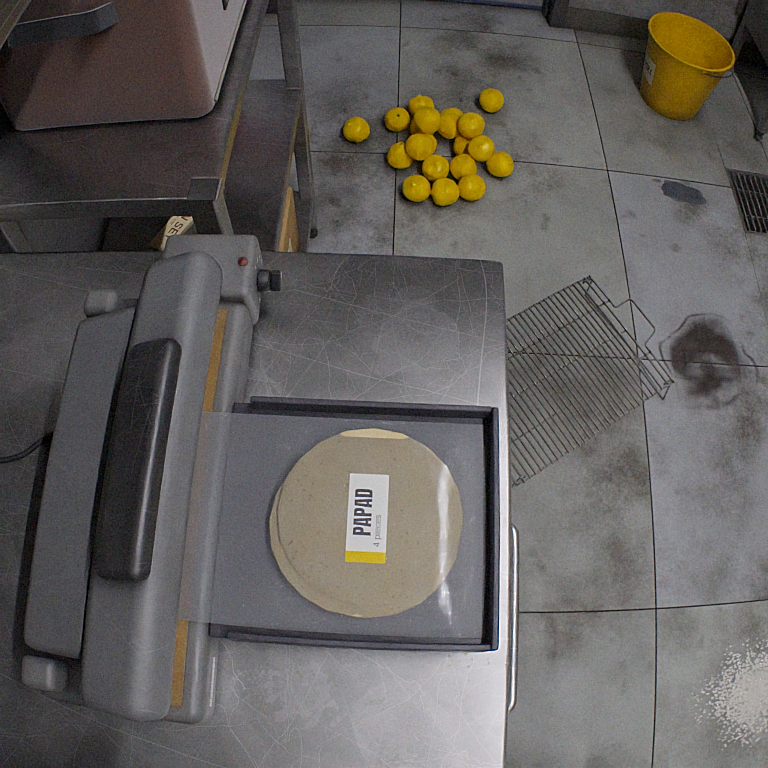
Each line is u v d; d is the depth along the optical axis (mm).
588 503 1484
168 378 480
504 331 699
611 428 1555
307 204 1617
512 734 1284
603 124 1949
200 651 517
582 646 1356
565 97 1994
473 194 1767
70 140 752
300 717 550
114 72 681
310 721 548
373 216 1796
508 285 1710
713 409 1571
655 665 1333
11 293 724
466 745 538
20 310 714
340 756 535
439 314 706
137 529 433
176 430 488
